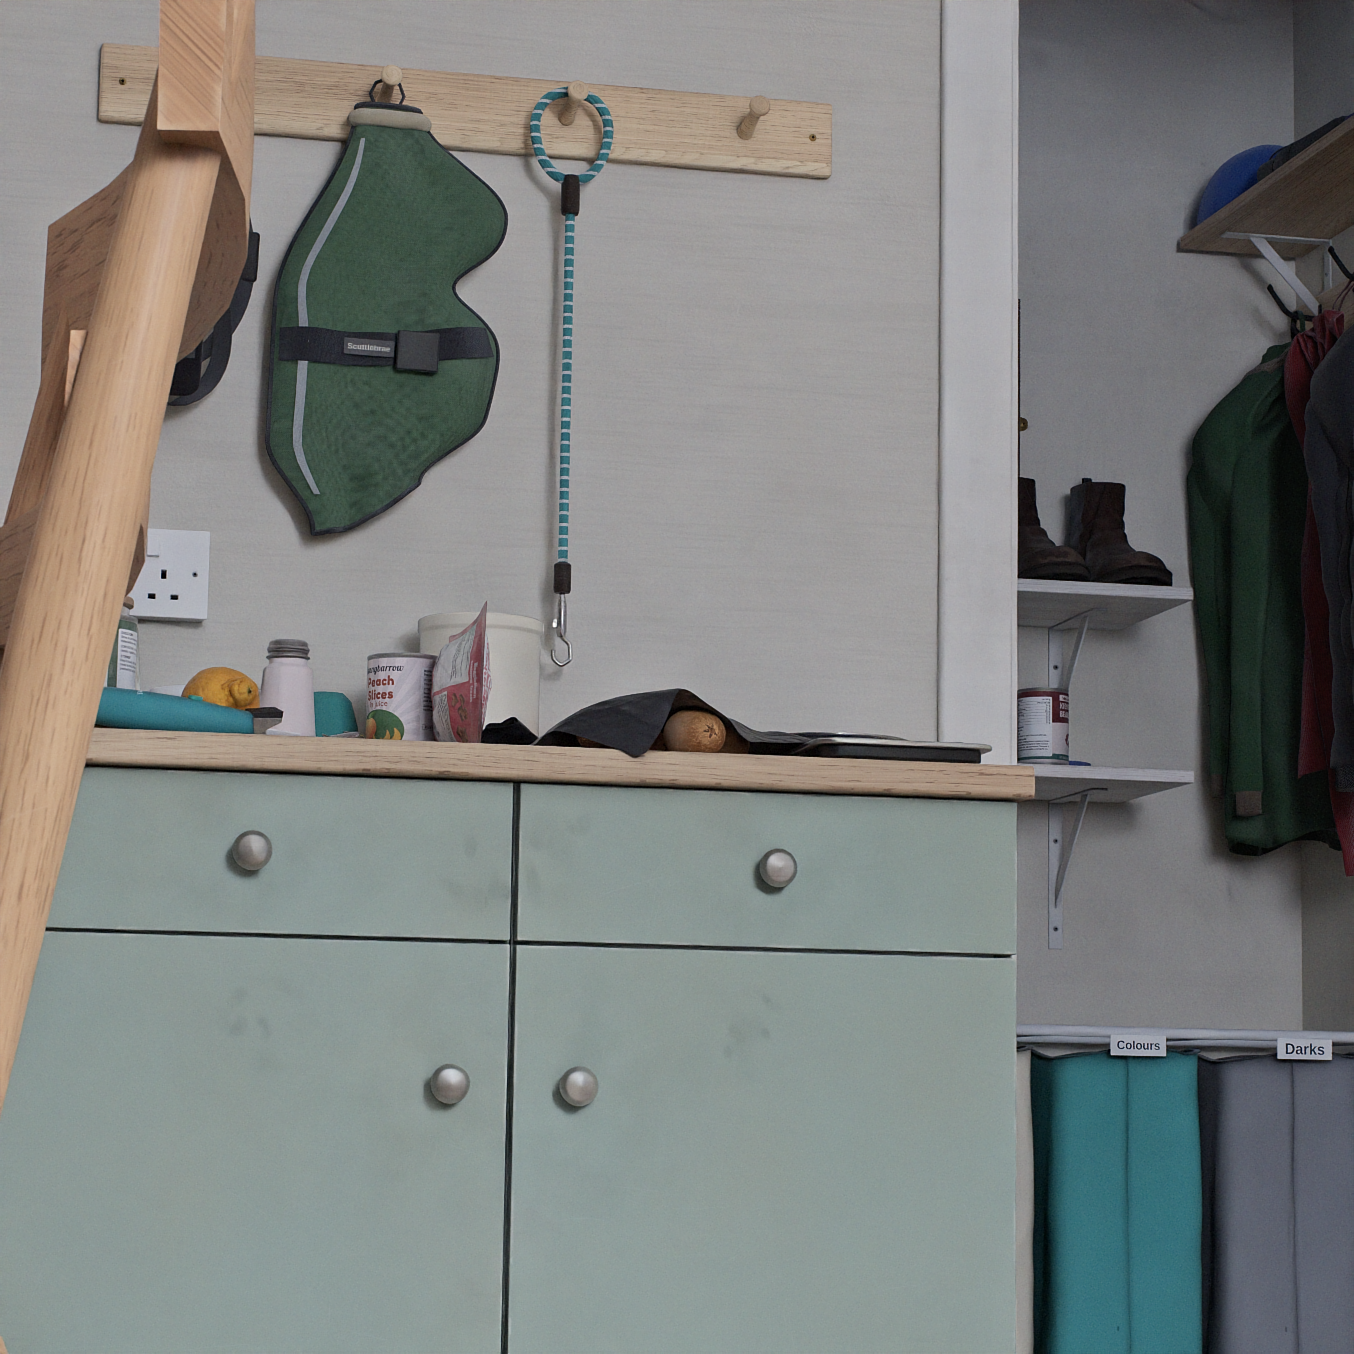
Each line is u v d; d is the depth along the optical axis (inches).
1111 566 186.25
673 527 134.99
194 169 39.09
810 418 136.85
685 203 136.87
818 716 135.29
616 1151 115.55
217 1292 112.02
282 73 133.21
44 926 38.19
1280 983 196.73
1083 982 194.11
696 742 118.51
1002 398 138.10
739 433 136.11
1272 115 203.83
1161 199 201.52
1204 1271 182.55
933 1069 118.38
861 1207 117.17
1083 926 194.55
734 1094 116.71
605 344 135.36
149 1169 112.06
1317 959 194.98
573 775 116.02
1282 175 184.93
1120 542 190.62
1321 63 200.30
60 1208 111.27
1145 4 202.94
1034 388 198.18
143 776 113.69
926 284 138.69
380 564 132.20
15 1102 111.39
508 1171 115.27
